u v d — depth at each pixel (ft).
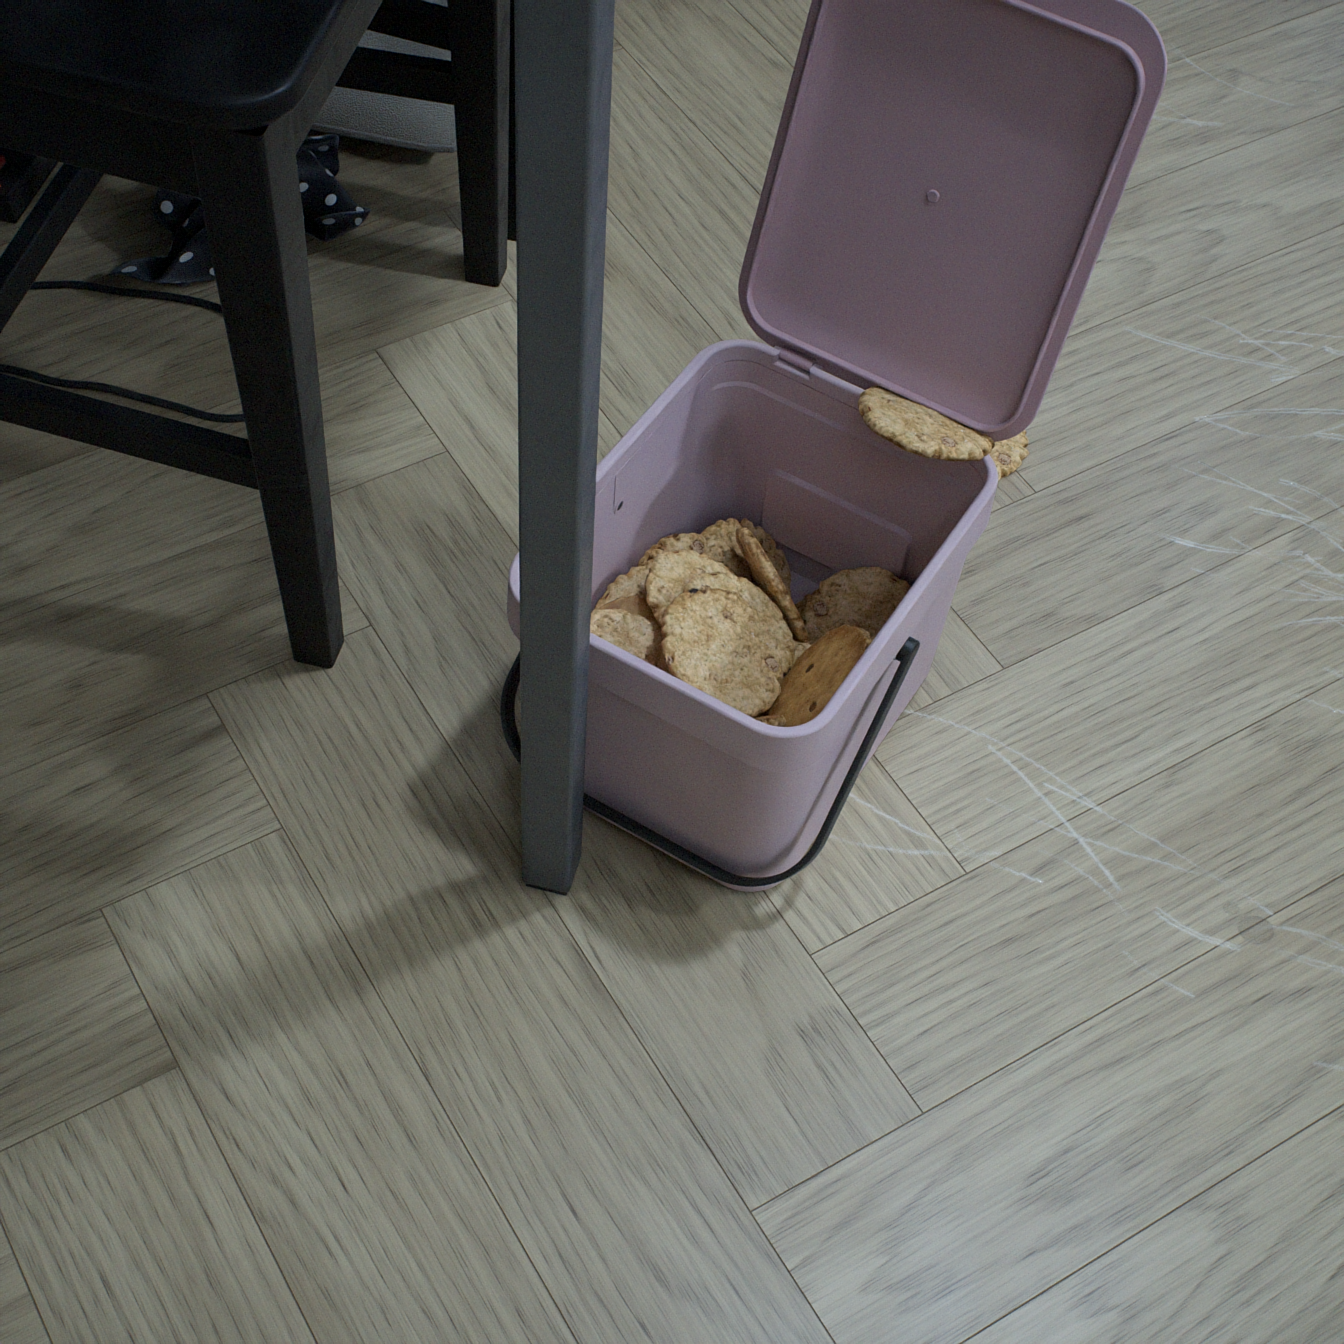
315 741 3.999
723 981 3.726
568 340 2.593
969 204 3.546
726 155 5.184
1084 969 3.787
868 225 3.666
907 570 4.088
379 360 4.658
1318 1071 3.686
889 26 3.458
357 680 4.097
